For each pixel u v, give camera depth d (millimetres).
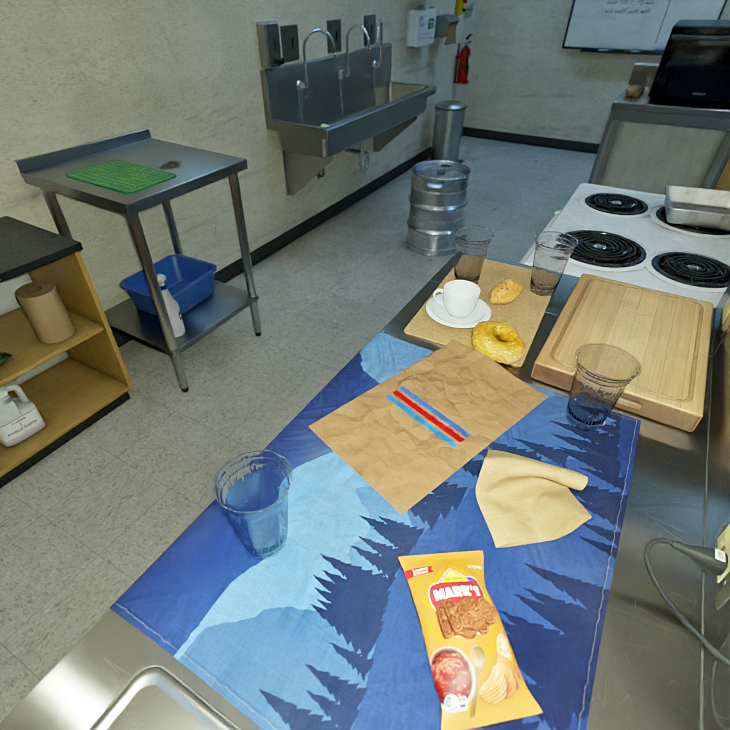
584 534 703
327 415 882
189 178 1882
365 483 767
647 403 870
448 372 980
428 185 3125
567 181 4600
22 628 1477
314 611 615
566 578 652
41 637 1457
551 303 1192
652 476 786
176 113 2413
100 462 1956
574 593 637
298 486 762
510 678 531
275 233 3367
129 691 549
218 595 631
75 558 1643
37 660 1411
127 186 1793
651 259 1367
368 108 3785
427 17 4034
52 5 1845
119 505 1801
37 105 1897
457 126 4723
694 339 1004
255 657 575
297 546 683
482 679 523
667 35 4510
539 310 1160
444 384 952
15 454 1849
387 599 627
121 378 2142
